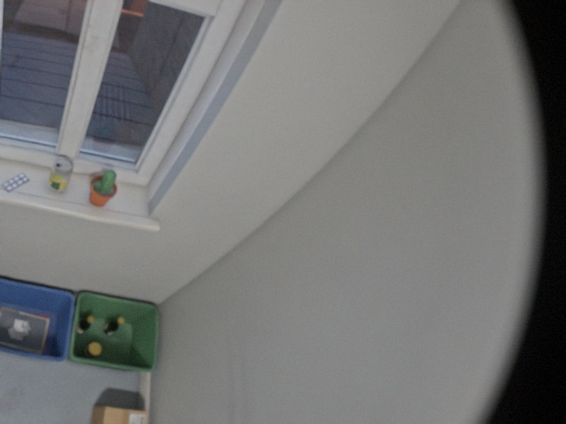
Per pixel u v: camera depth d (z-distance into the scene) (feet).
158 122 2.927
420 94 1.296
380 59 1.428
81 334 5.540
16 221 3.878
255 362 2.551
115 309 5.346
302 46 1.588
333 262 1.963
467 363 0.718
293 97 1.881
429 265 1.130
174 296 4.788
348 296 1.729
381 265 1.501
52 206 3.316
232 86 1.992
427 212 1.207
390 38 1.300
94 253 4.173
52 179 3.297
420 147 1.300
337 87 1.702
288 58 1.682
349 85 1.656
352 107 1.769
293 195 2.620
